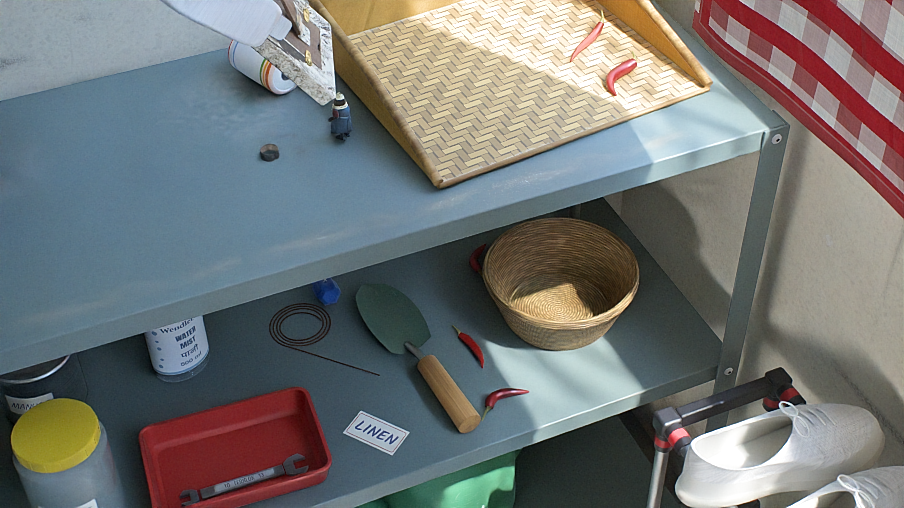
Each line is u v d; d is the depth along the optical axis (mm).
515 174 1263
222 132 1322
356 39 1446
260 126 1329
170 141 1311
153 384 1550
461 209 1223
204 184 1257
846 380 1484
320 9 1369
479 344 1594
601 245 1643
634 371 1556
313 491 1425
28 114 1351
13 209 1232
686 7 1589
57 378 1459
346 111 1285
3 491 1431
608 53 1417
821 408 1331
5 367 1101
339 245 1186
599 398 1524
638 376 1550
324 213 1221
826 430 1304
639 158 1279
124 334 1133
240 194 1245
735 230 1630
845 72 973
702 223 1708
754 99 1354
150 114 1348
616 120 1318
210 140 1312
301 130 1323
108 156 1294
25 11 1344
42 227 1211
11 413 1486
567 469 1916
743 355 1704
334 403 1523
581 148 1293
